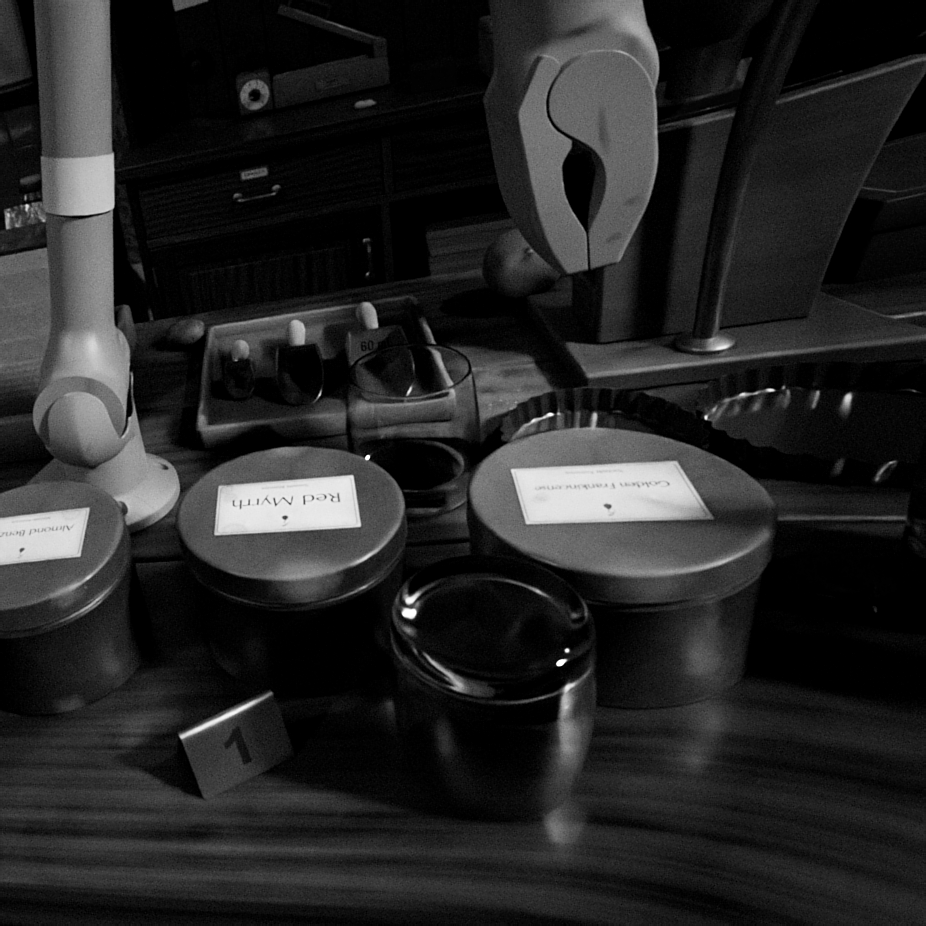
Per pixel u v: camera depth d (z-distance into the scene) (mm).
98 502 497
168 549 573
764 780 344
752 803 338
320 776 393
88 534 471
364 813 370
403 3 1897
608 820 339
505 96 465
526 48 432
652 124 419
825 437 502
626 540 360
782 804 337
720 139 539
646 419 557
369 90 1847
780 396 543
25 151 2290
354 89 1843
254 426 649
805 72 1505
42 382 566
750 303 585
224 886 358
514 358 671
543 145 435
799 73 1506
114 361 565
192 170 1805
